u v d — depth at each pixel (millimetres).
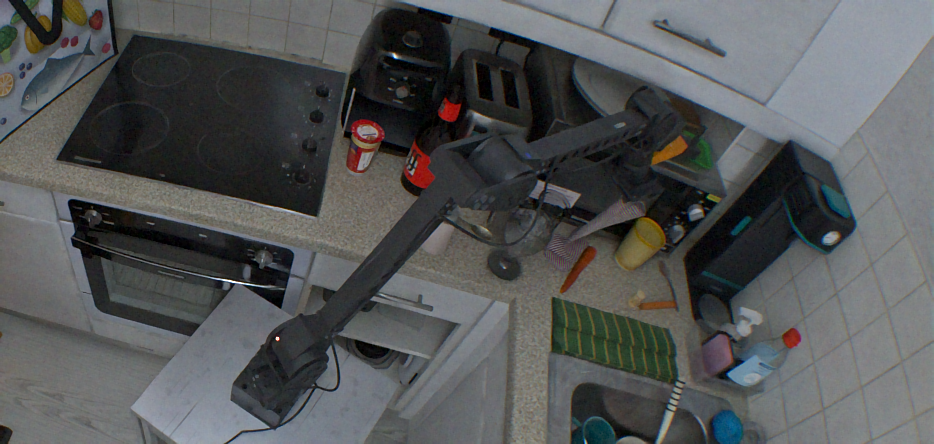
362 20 1286
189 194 1207
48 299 1796
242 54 1439
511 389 978
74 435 1893
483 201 618
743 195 882
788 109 713
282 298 1394
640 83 1003
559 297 1055
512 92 1109
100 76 1418
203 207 1188
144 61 1434
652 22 741
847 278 666
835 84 617
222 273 1385
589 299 1050
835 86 620
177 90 1369
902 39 469
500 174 641
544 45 1096
